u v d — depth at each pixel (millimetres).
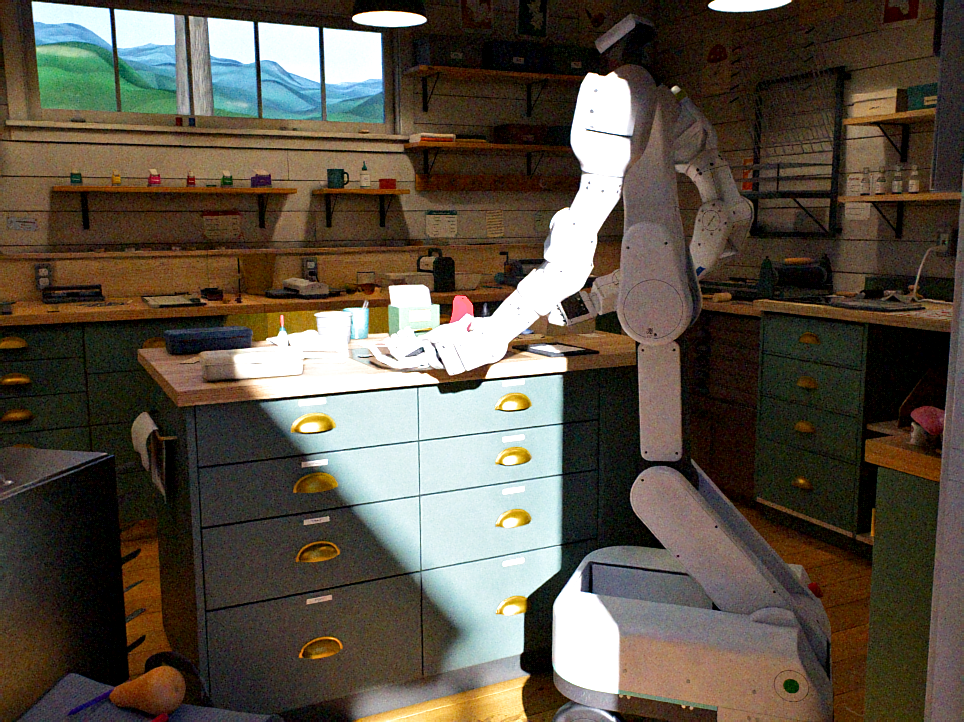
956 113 912
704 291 4245
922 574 1390
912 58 3651
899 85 3712
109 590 2065
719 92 4638
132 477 3513
